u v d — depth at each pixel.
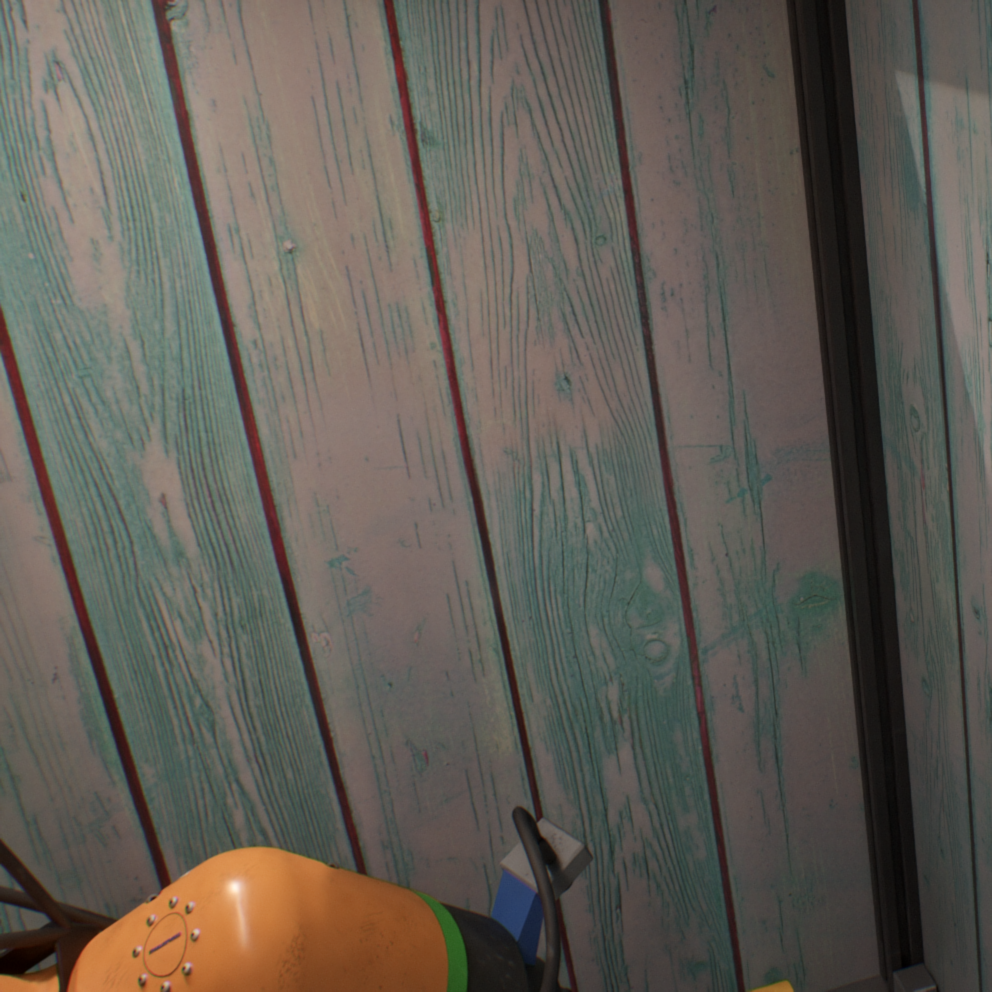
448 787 1.017
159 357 0.874
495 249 0.919
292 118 0.859
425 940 0.692
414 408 0.932
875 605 1.053
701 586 1.032
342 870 0.689
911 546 0.992
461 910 0.755
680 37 0.915
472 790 1.024
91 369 0.864
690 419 0.992
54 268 0.841
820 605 1.066
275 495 0.921
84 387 0.866
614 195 0.932
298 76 0.853
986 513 0.847
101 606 0.907
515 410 0.953
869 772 1.094
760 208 0.964
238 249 0.871
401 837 1.018
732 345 0.986
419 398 0.931
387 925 0.674
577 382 0.961
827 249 0.955
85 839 0.947
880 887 1.128
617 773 1.055
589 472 0.981
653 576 1.018
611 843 1.071
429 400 0.934
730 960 1.136
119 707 0.929
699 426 0.996
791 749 1.095
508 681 1.008
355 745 0.987
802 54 0.917
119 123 0.830
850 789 1.122
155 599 0.916
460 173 0.898
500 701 1.010
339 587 0.951
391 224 0.895
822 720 1.095
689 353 0.978
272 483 0.918
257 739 0.964
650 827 1.077
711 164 0.945
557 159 0.914
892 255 0.918
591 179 0.924
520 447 0.962
